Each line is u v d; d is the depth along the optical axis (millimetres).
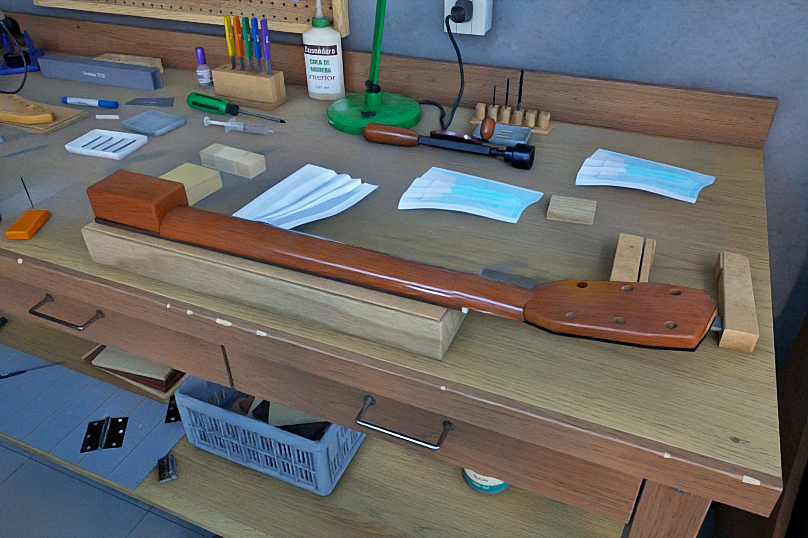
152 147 1048
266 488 1318
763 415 554
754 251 765
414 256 769
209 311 688
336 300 631
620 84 1034
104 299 745
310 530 1237
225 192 913
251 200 892
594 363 611
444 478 1330
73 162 1006
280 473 1315
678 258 756
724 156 982
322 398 753
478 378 598
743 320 623
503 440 662
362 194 887
